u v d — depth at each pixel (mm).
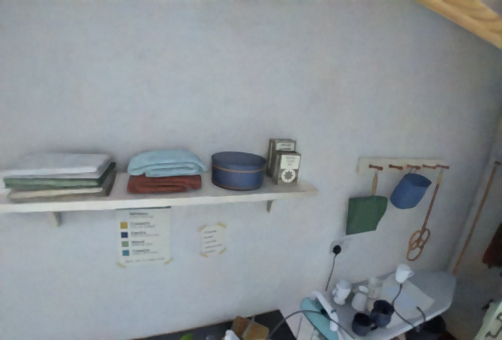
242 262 1198
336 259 1445
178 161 735
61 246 873
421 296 1350
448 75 1328
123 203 660
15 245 809
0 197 580
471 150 1660
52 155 720
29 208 575
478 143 1673
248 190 818
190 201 728
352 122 1172
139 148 872
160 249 1018
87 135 798
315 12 940
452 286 1441
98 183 648
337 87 1082
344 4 971
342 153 1208
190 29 809
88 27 702
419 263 1857
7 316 868
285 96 1009
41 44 670
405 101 1258
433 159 1464
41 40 666
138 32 758
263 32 896
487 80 1495
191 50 832
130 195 691
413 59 1193
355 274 1567
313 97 1055
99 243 923
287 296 1394
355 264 1531
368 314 1214
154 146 889
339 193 1284
